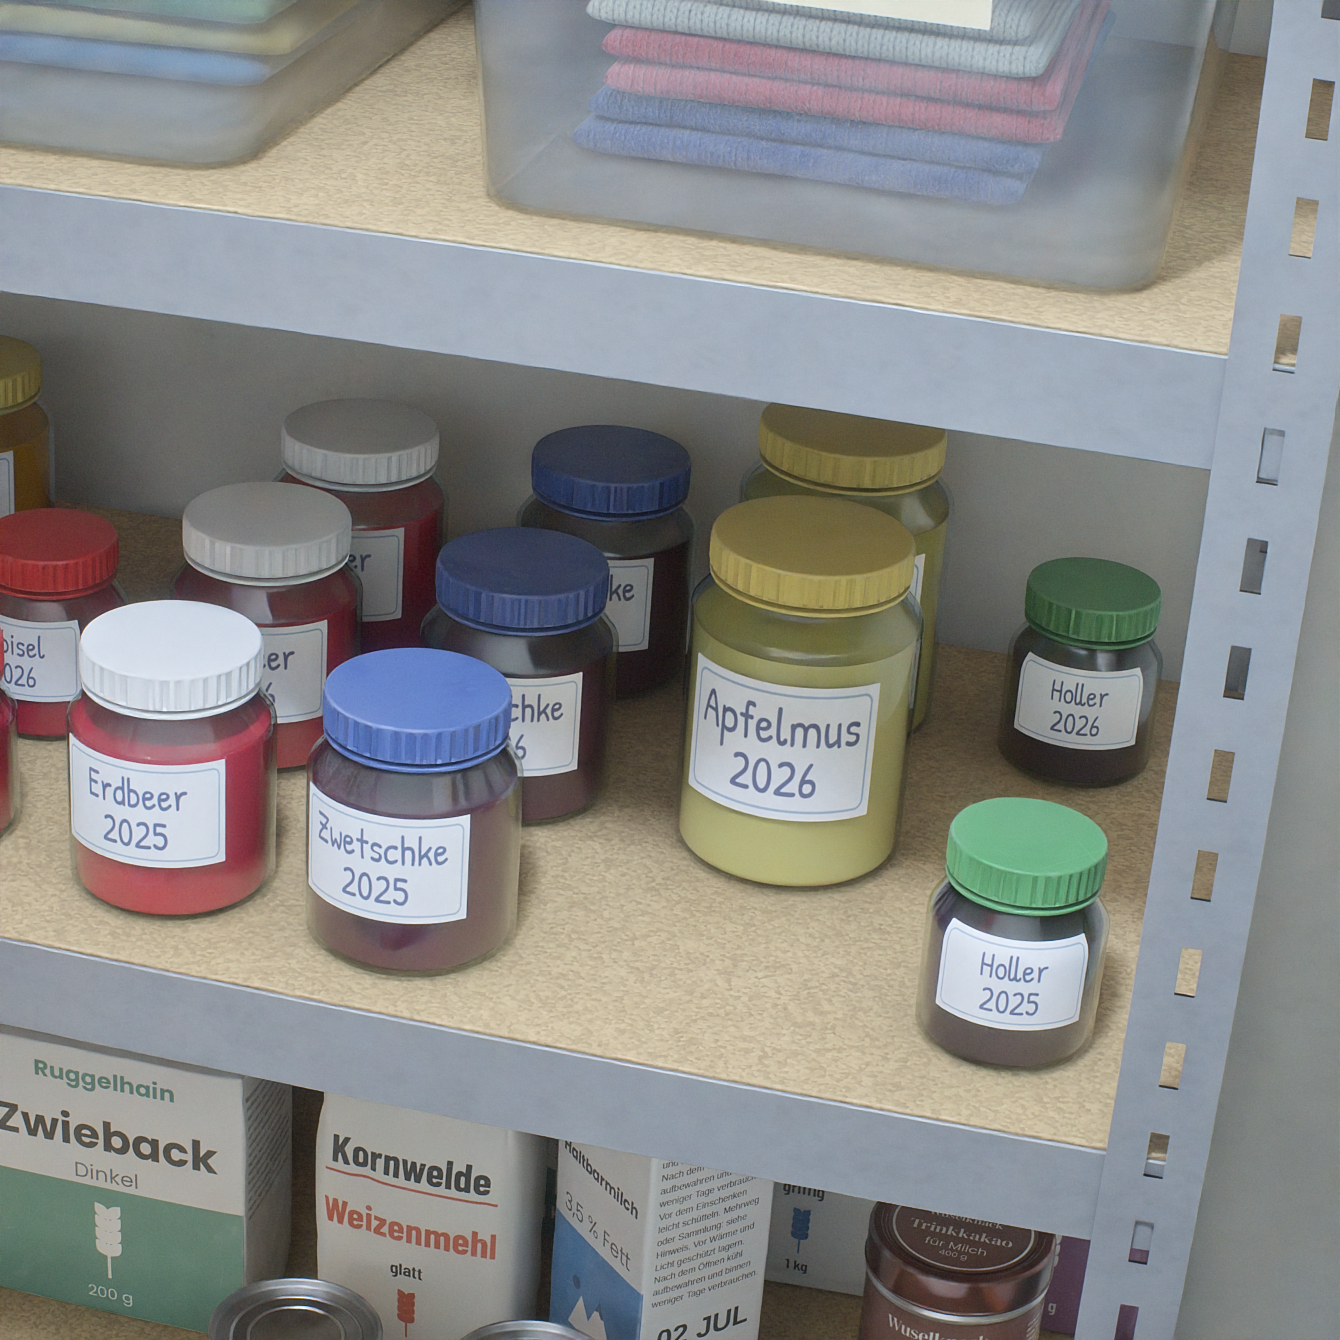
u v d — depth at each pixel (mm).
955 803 1336
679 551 1385
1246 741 1026
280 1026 1172
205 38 1149
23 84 1165
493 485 1535
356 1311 1341
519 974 1189
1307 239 1091
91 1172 1456
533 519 1402
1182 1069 1083
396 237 1028
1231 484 990
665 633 1398
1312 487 984
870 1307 1395
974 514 1479
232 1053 1183
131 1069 1425
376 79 1195
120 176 1066
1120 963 1224
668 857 1278
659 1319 1381
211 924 1207
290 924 1211
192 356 1546
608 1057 1144
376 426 1399
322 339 1525
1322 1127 1570
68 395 1572
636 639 1386
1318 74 929
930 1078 1142
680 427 1498
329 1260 1450
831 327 1004
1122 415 992
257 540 1279
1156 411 989
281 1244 1514
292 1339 1321
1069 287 1022
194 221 1043
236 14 1134
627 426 1504
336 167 1089
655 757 1356
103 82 1172
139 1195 1454
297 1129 1644
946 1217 1397
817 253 1035
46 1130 1451
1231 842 1042
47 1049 1431
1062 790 1353
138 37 1155
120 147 1097
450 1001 1169
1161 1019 1077
